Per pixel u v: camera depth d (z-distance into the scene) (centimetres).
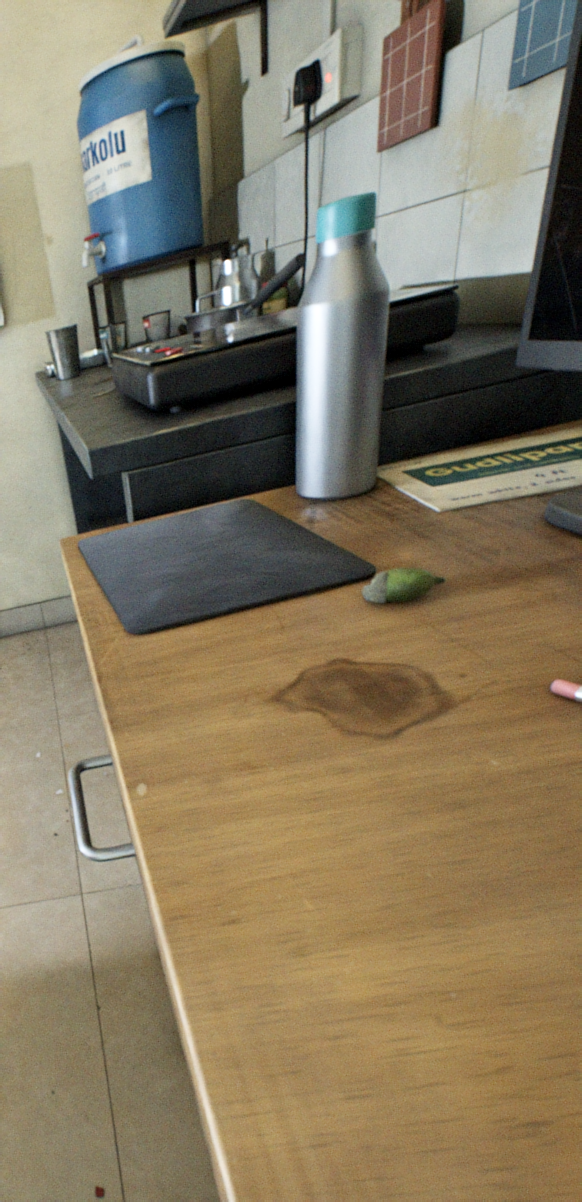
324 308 50.2
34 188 157.5
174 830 27.3
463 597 38.3
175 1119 81.5
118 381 88.5
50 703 175.9
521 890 21.4
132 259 140.6
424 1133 16.3
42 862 125.2
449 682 31.7
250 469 67.0
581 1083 16.5
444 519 48.7
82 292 169.3
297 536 51.4
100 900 114.0
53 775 148.1
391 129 83.3
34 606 215.8
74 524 202.2
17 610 216.4
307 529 52.2
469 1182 15.3
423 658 33.9
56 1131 83.4
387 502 54.3
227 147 144.5
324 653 36.5
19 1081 90.0
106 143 131.4
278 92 116.6
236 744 31.3
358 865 23.7
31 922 113.3
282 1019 19.6
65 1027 95.3
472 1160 15.7
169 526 60.7
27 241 163.1
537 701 29.1
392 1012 19.0
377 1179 15.8
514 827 23.6
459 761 27.0
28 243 163.4
